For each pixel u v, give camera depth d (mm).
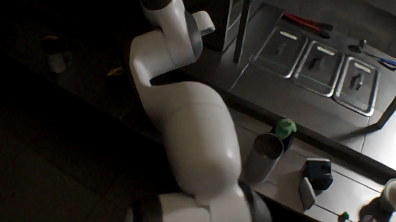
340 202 982
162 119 497
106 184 1871
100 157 1981
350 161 1107
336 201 984
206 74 1219
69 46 1360
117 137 2080
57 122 2120
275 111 1129
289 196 991
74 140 2042
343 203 980
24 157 1932
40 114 2150
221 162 416
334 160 1081
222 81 1202
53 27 1441
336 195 998
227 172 421
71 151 1990
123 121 1132
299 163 1067
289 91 1193
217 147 423
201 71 1228
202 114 456
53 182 1847
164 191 1872
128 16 1420
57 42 1326
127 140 2061
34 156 1944
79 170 1913
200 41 672
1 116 2114
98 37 1345
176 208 426
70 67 1281
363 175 1047
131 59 648
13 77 2353
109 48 1378
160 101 514
